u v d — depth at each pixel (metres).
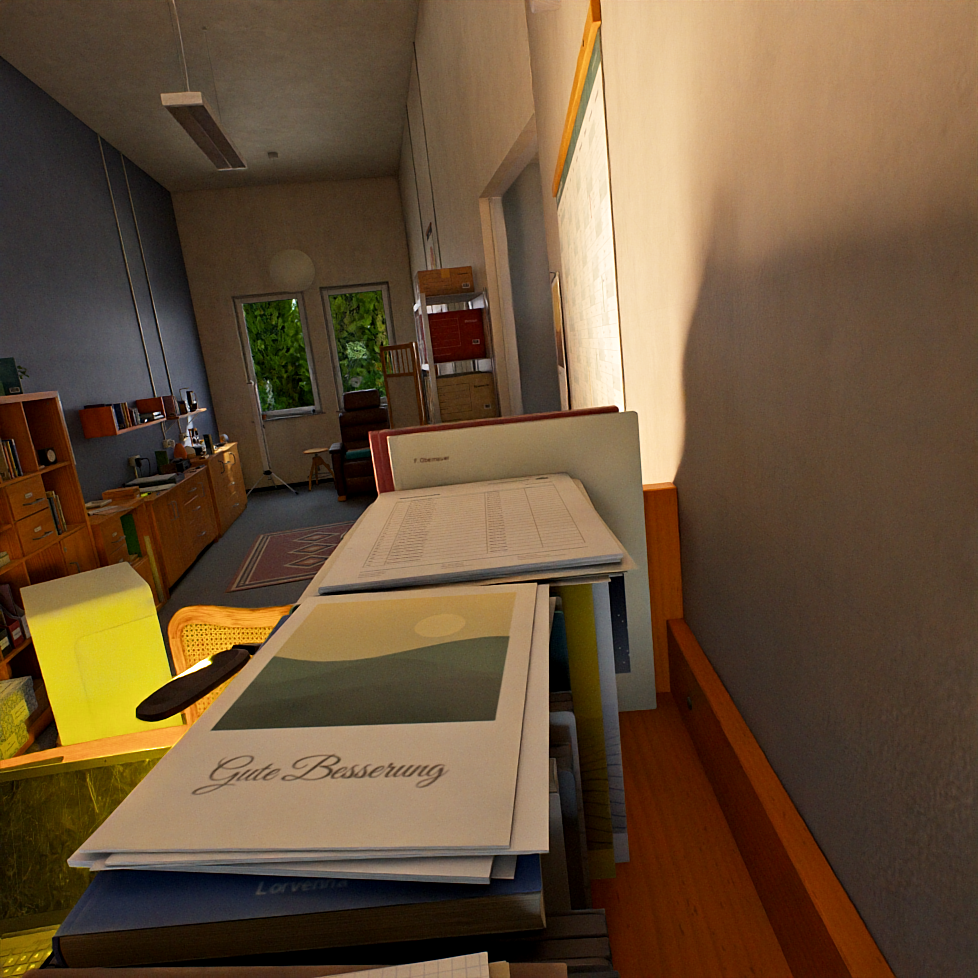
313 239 8.448
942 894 0.218
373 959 0.149
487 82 2.728
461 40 3.139
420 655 0.236
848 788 0.282
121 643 2.344
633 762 0.504
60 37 4.278
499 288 3.385
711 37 0.361
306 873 0.150
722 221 0.374
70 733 2.280
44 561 3.583
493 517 0.412
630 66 0.581
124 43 4.443
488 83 2.713
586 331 1.159
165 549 4.973
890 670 0.237
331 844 0.153
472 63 2.967
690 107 0.413
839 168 0.238
